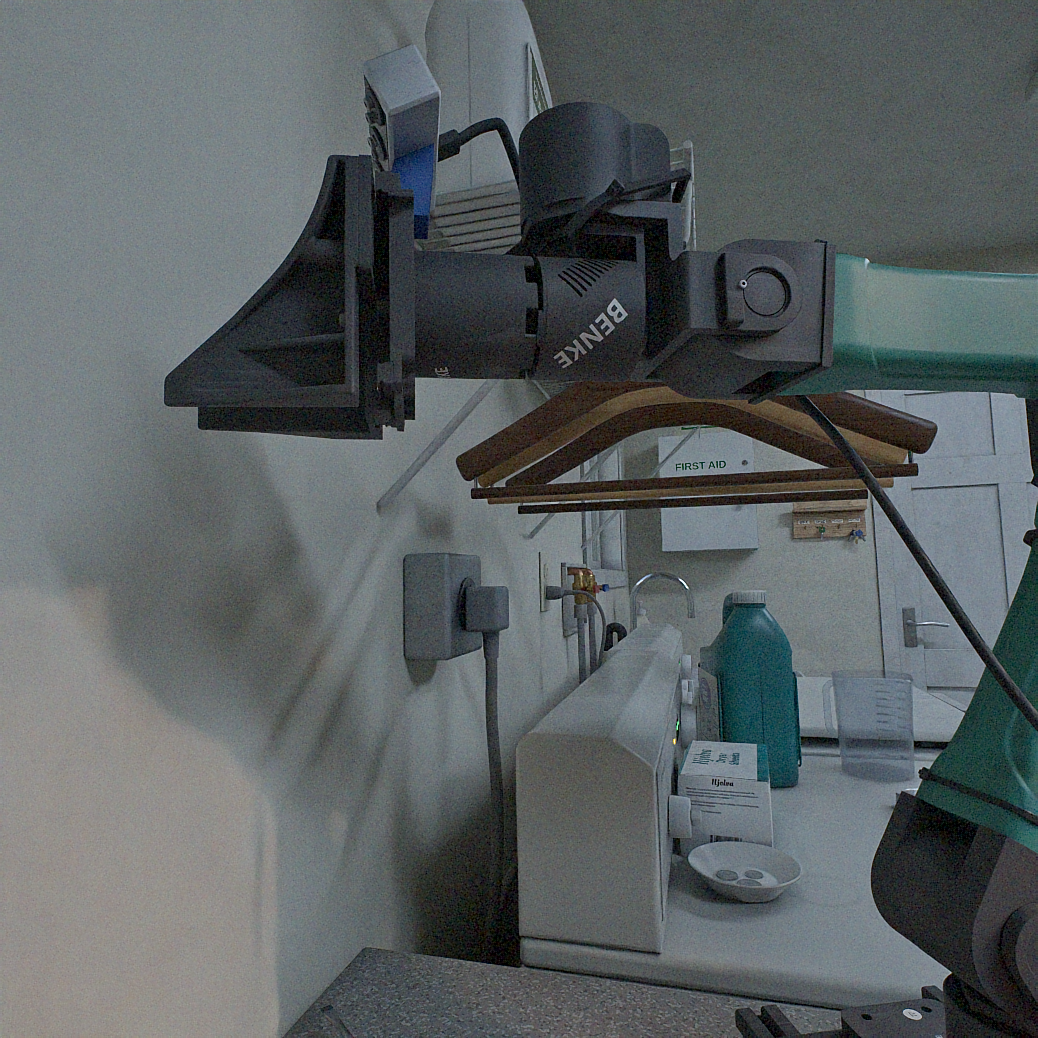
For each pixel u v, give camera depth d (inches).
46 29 13.20
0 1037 11.50
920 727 46.51
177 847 15.46
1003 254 100.09
